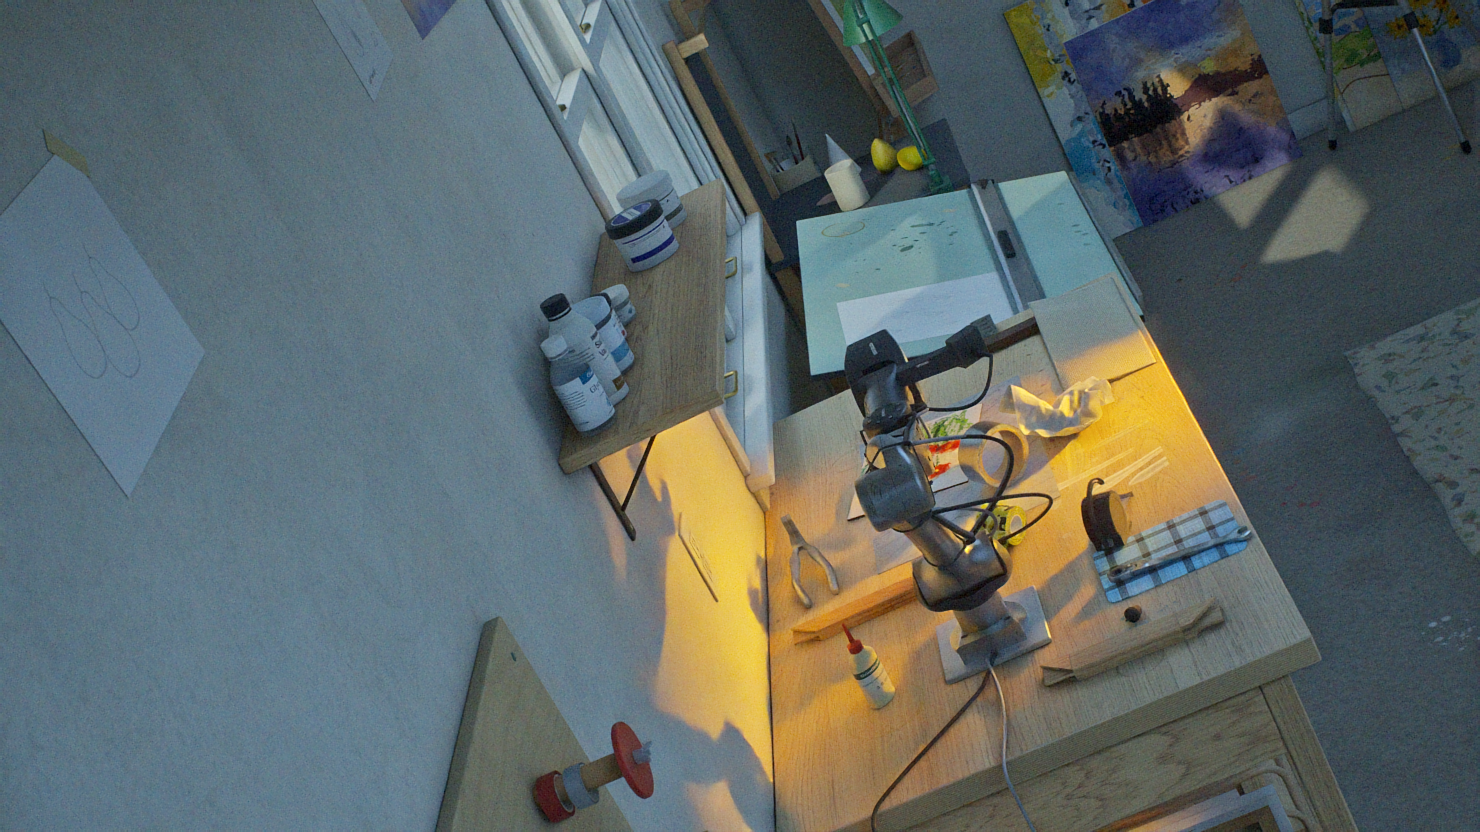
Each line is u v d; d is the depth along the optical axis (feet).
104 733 3.732
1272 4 19.579
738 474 10.618
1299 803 9.982
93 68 4.984
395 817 4.773
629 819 6.425
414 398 6.207
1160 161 19.777
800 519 10.525
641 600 7.701
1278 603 7.858
